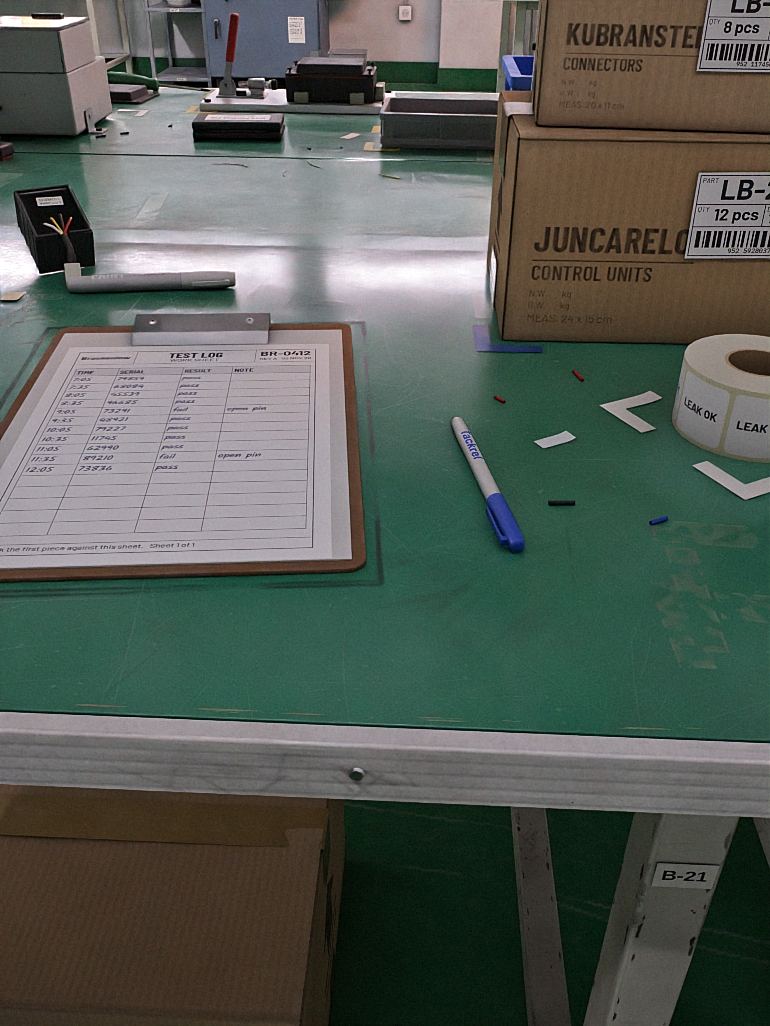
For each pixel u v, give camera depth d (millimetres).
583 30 602
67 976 795
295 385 624
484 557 468
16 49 1219
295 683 391
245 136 1283
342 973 1107
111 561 456
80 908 850
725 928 1160
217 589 445
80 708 378
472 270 836
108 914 845
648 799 372
